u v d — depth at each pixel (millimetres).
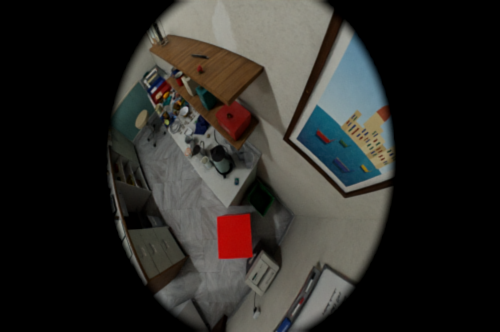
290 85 364
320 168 511
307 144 486
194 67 391
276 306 682
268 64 365
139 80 1570
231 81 351
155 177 1841
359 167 326
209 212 1684
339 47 177
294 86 356
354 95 216
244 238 1069
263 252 1074
